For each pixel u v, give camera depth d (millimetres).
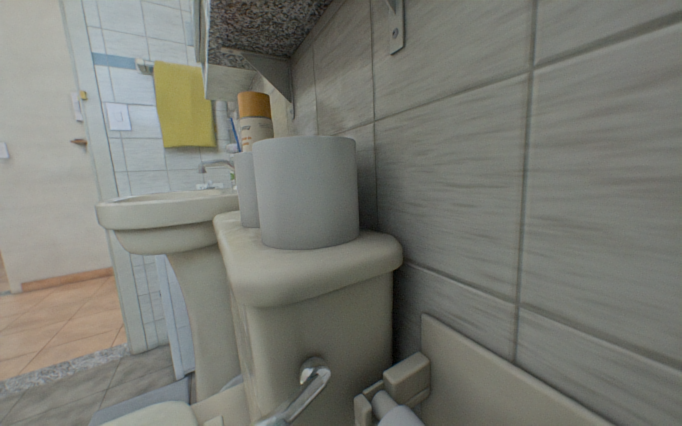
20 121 1891
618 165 117
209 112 1186
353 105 301
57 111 1984
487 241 177
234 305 343
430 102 204
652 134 107
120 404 917
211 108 1220
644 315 116
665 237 108
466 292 196
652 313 113
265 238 228
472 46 169
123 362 1140
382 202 275
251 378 248
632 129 112
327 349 201
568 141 132
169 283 970
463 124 182
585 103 124
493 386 178
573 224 134
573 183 132
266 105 434
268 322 181
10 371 1129
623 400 125
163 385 1000
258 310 181
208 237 598
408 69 220
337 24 311
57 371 1106
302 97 434
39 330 1442
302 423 199
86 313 1605
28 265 1988
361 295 213
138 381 1026
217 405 481
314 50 373
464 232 192
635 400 122
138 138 1113
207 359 739
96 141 1041
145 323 1197
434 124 204
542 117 140
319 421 206
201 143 1178
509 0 147
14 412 914
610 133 118
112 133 1067
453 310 209
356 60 285
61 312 1635
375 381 236
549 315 149
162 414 427
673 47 100
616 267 122
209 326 728
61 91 1984
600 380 132
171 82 1100
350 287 206
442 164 202
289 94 475
